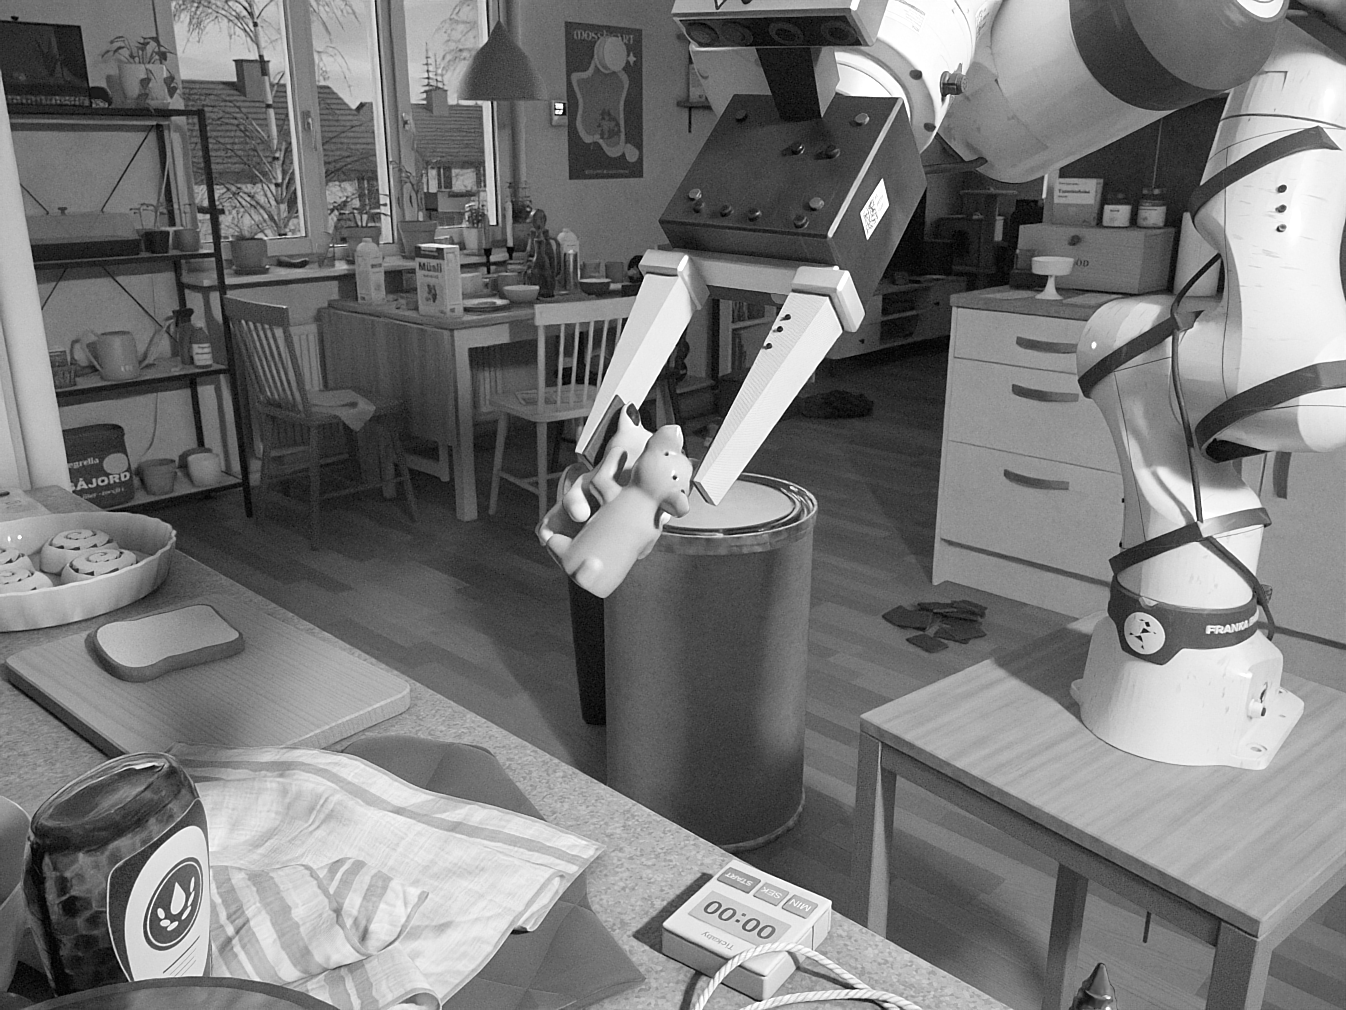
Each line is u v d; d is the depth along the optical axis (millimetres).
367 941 573
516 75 4048
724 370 5953
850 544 3876
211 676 876
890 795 1076
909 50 509
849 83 512
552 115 5193
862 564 3691
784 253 490
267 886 595
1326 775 960
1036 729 1034
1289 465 2699
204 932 523
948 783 990
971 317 3224
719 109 594
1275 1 503
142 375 3832
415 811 709
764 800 2183
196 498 4354
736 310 5954
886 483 4575
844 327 486
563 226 5402
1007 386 3193
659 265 516
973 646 3088
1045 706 1077
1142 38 500
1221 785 944
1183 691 967
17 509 1268
